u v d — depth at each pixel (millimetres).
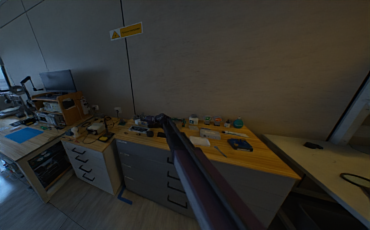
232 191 251
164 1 810
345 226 627
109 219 887
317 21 581
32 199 1085
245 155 584
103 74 1287
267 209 563
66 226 868
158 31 897
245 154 590
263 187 530
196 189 262
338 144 685
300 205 672
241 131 785
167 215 880
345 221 620
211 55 814
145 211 917
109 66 1213
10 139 1116
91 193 1092
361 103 601
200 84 914
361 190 457
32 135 1157
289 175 467
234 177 572
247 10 665
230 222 201
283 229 756
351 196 441
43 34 1448
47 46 1501
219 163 577
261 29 670
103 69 1261
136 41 997
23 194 1140
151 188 903
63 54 1433
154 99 1137
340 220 628
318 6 564
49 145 1038
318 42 604
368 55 557
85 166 1053
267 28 659
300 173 858
